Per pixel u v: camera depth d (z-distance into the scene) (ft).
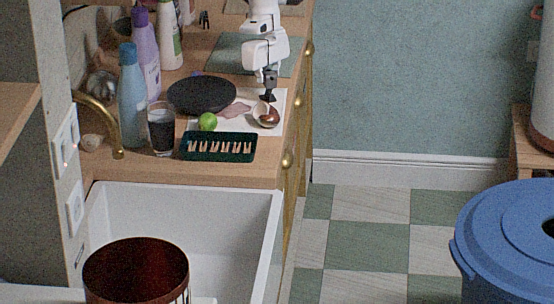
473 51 13.781
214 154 9.924
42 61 6.682
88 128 10.494
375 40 13.851
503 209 10.240
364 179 14.865
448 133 14.426
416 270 13.411
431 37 13.745
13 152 6.958
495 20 13.532
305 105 12.897
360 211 14.436
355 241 13.906
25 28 6.488
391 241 13.897
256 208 9.906
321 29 13.854
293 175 11.853
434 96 14.168
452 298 12.969
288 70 11.358
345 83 14.211
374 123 14.470
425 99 14.204
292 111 11.125
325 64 14.102
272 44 10.581
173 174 9.873
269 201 9.852
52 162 6.977
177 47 11.337
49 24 6.778
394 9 13.605
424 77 14.043
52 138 6.945
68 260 7.423
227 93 10.712
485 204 10.309
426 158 14.603
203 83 10.882
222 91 10.746
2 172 7.048
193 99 10.625
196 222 10.055
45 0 6.677
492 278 9.548
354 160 14.733
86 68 11.135
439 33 13.705
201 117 10.323
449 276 13.307
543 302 9.276
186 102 10.579
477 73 13.932
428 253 13.684
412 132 14.477
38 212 7.182
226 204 9.919
